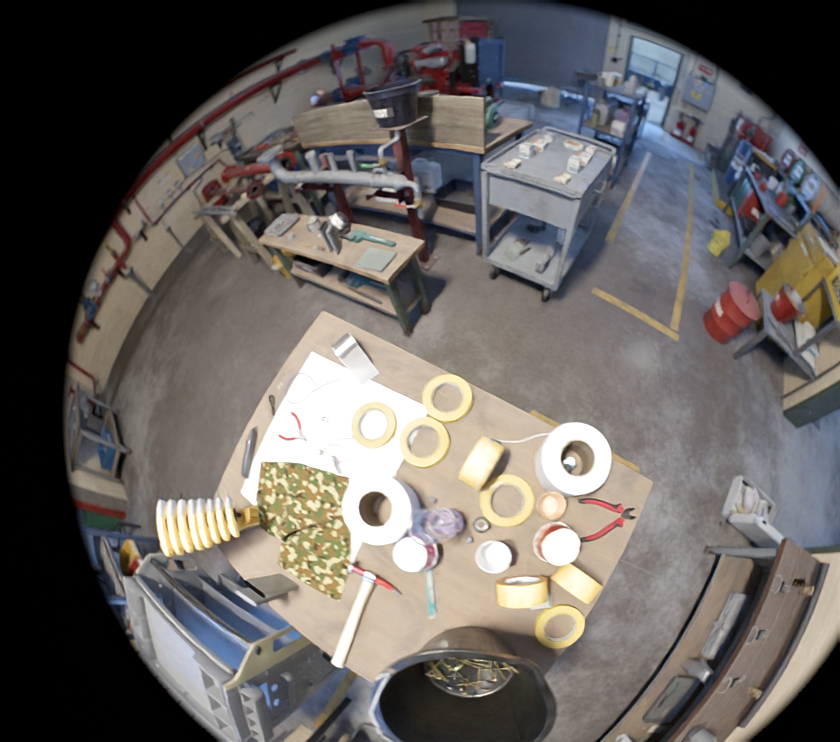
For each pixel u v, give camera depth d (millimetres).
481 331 1750
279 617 962
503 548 681
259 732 319
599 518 712
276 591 550
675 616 1252
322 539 689
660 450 1541
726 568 1140
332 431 781
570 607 631
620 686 1132
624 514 700
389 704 387
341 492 726
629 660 1188
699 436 1559
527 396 1635
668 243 2039
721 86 1417
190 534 486
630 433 1571
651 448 1545
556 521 713
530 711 413
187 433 1582
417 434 778
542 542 622
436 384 797
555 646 600
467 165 2346
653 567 1354
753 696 463
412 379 821
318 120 1076
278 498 720
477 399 804
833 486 1378
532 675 395
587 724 1049
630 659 1190
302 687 703
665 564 1354
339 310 1820
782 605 655
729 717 483
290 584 627
